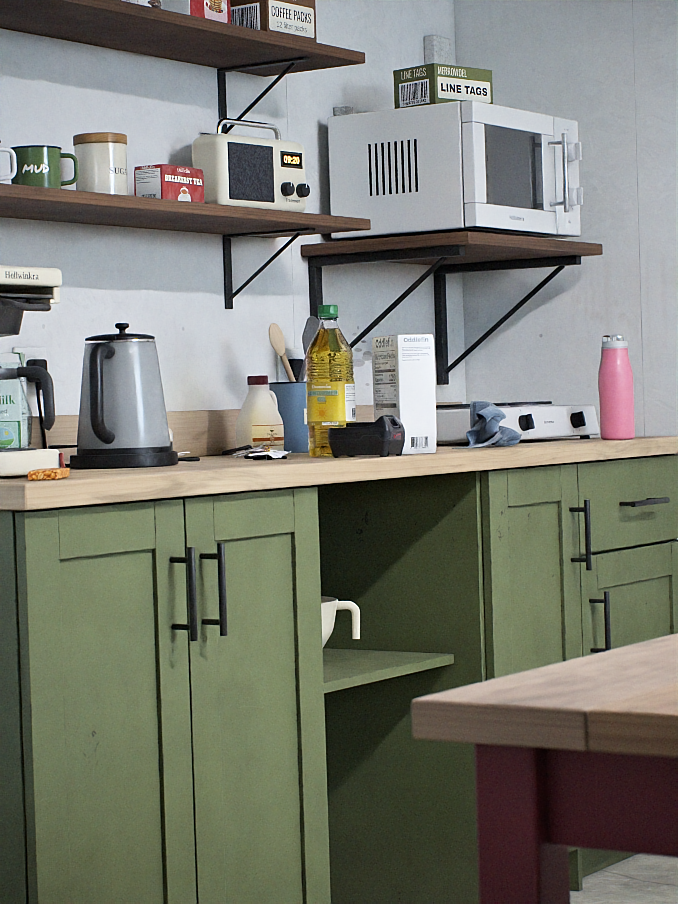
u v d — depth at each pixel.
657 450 4.591
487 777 1.732
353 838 4.218
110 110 4.039
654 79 4.814
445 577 4.080
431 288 4.990
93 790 3.095
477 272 5.083
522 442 4.586
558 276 4.965
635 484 4.547
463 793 4.076
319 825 3.555
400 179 4.481
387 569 4.151
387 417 3.776
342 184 4.561
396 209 4.489
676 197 4.795
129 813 3.161
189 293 4.232
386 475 3.701
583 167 4.919
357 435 3.772
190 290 4.235
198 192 4.015
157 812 3.215
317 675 3.555
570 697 1.701
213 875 3.314
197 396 4.249
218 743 3.329
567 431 4.639
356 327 4.726
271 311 4.461
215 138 4.104
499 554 4.063
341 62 4.287
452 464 3.885
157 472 3.273
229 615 3.370
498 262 4.900
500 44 5.026
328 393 3.923
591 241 4.915
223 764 3.352
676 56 4.782
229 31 3.931
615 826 1.691
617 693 1.715
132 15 3.704
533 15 4.975
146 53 4.104
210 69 4.297
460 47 5.085
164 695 3.220
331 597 4.052
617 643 4.486
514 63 5.007
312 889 3.536
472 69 4.552
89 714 3.090
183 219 3.942
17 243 3.821
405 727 4.142
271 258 4.267
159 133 4.160
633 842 1.683
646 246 4.840
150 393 3.596
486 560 4.043
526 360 5.020
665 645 2.030
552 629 4.250
